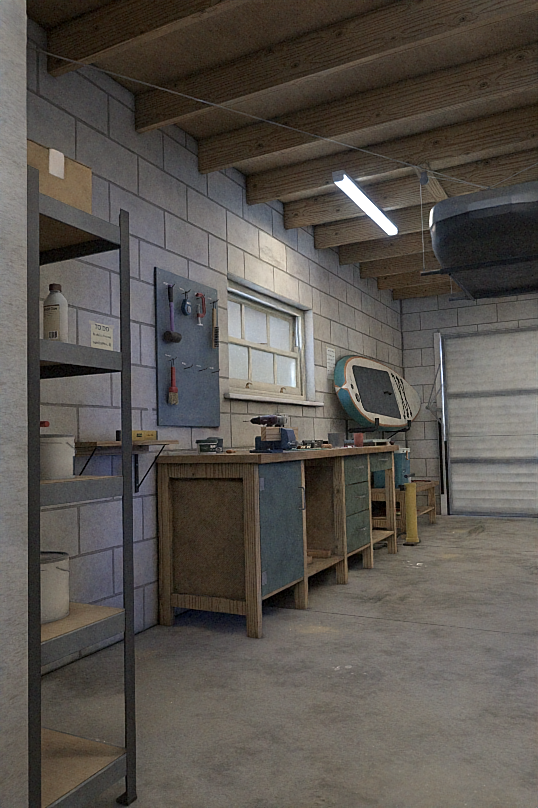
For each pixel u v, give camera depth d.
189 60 3.048
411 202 4.449
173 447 3.476
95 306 2.981
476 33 2.900
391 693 2.319
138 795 1.691
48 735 1.772
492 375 7.309
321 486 4.204
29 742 1.375
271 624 3.225
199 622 3.294
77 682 2.507
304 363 5.337
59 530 2.712
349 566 4.632
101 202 3.056
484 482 7.298
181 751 1.926
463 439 7.425
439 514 7.530
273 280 4.707
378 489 5.914
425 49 3.010
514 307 7.234
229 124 3.675
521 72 3.001
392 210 5.133
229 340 4.294
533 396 7.093
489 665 2.574
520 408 7.153
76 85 2.944
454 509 7.443
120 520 3.060
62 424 2.759
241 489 3.123
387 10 2.693
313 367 5.315
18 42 1.409
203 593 3.199
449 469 7.454
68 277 2.836
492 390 7.301
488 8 2.498
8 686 1.299
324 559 3.965
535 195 3.213
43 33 2.776
